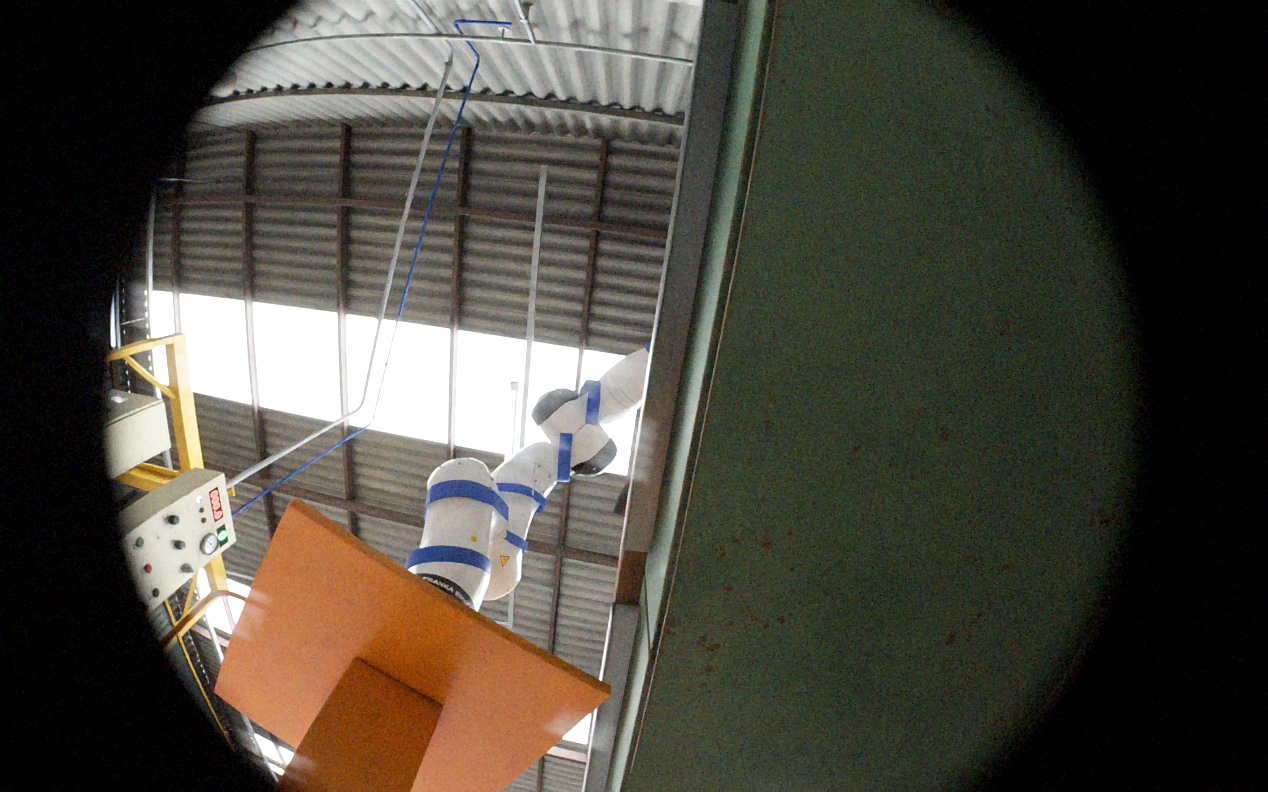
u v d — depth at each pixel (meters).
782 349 0.327
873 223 0.302
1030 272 0.310
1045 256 0.306
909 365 0.331
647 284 3.368
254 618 0.394
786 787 0.473
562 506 3.870
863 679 0.423
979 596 0.396
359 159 3.361
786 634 0.403
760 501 0.363
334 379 3.909
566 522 4.007
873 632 0.405
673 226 0.394
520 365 3.683
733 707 0.430
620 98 2.312
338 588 0.381
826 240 0.305
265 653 0.407
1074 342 0.326
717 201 0.371
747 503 0.363
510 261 3.443
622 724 0.542
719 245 0.342
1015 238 0.303
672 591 0.387
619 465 3.817
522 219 3.166
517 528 0.787
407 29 1.662
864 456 0.352
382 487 4.146
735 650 0.408
